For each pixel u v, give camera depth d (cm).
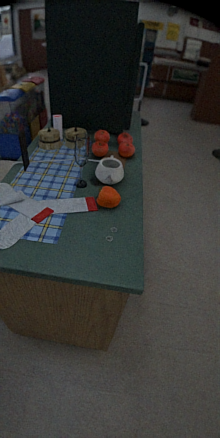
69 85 113.6
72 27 92.1
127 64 101.7
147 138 343.3
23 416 106.2
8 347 130.5
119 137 116.1
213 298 158.4
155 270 173.8
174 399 114.1
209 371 124.2
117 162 96.6
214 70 346.3
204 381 120.3
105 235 75.3
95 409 110.5
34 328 112.8
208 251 189.3
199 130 385.7
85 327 98.4
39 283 73.1
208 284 166.6
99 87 112.2
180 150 321.0
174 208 227.1
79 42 97.1
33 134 155.5
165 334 140.0
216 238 200.4
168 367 126.1
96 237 74.5
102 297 73.3
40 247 70.6
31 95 154.9
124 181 98.0
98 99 117.1
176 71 461.2
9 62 564.6
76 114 125.2
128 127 126.2
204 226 210.7
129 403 112.9
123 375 122.9
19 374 120.6
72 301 79.6
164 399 114.2
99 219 80.6
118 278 63.9
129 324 143.9
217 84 362.8
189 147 330.7
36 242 71.9
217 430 101.2
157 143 332.5
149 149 316.6
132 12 83.4
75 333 107.5
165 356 130.6
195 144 340.4
